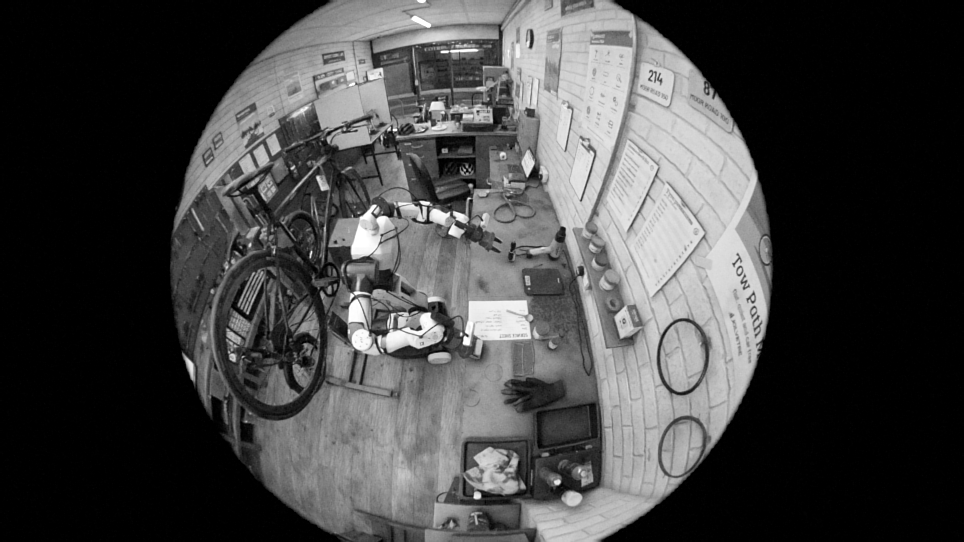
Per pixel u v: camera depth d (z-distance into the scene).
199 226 0.984
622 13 0.228
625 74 0.477
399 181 3.708
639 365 0.580
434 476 1.231
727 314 0.245
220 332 0.338
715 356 0.261
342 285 2.375
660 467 0.260
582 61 0.751
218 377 0.822
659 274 0.522
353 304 0.775
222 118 0.809
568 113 1.108
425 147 2.516
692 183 0.354
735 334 0.205
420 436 1.452
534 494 0.521
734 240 0.229
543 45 1.226
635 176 0.609
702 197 0.326
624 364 0.672
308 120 2.559
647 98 0.426
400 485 1.152
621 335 0.632
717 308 0.286
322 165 0.914
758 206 0.125
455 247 2.677
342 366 1.798
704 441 0.156
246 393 0.379
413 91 9.924
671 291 0.473
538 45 1.345
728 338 0.229
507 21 2.274
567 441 0.701
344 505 0.896
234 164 1.373
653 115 0.433
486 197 1.702
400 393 1.678
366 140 2.928
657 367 0.458
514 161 2.201
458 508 0.544
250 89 1.041
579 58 0.768
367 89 3.022
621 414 0.606
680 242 0.426
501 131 2.358
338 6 0.656
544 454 0.641
